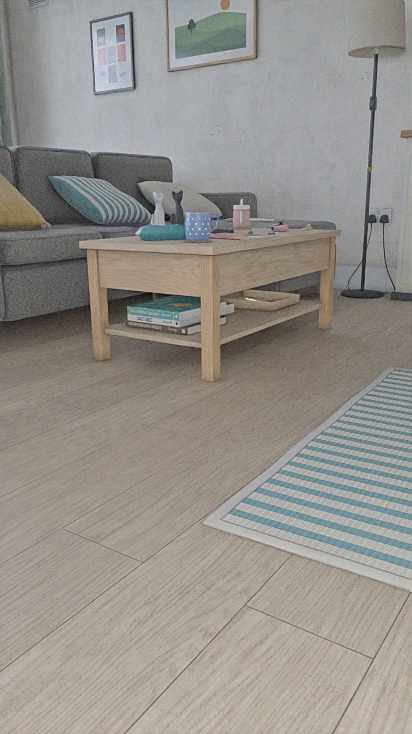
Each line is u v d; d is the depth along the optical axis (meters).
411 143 3.182
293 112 3.730
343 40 3.465
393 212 3.530
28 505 1.166
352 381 1.918
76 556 0.998
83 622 0.842
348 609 0.862
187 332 2.045
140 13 4.184
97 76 4.501
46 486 1.242
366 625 0.830
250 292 2.774
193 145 4.189
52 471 1.310
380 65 3.384
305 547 1.007
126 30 4.262
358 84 3.474
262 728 0.671
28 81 4.929
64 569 0.963
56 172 3.238
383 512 1.115
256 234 2.246
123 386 1.894
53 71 4.753
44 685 0.734
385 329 2.653
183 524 1.091
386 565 0.955
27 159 3.078
